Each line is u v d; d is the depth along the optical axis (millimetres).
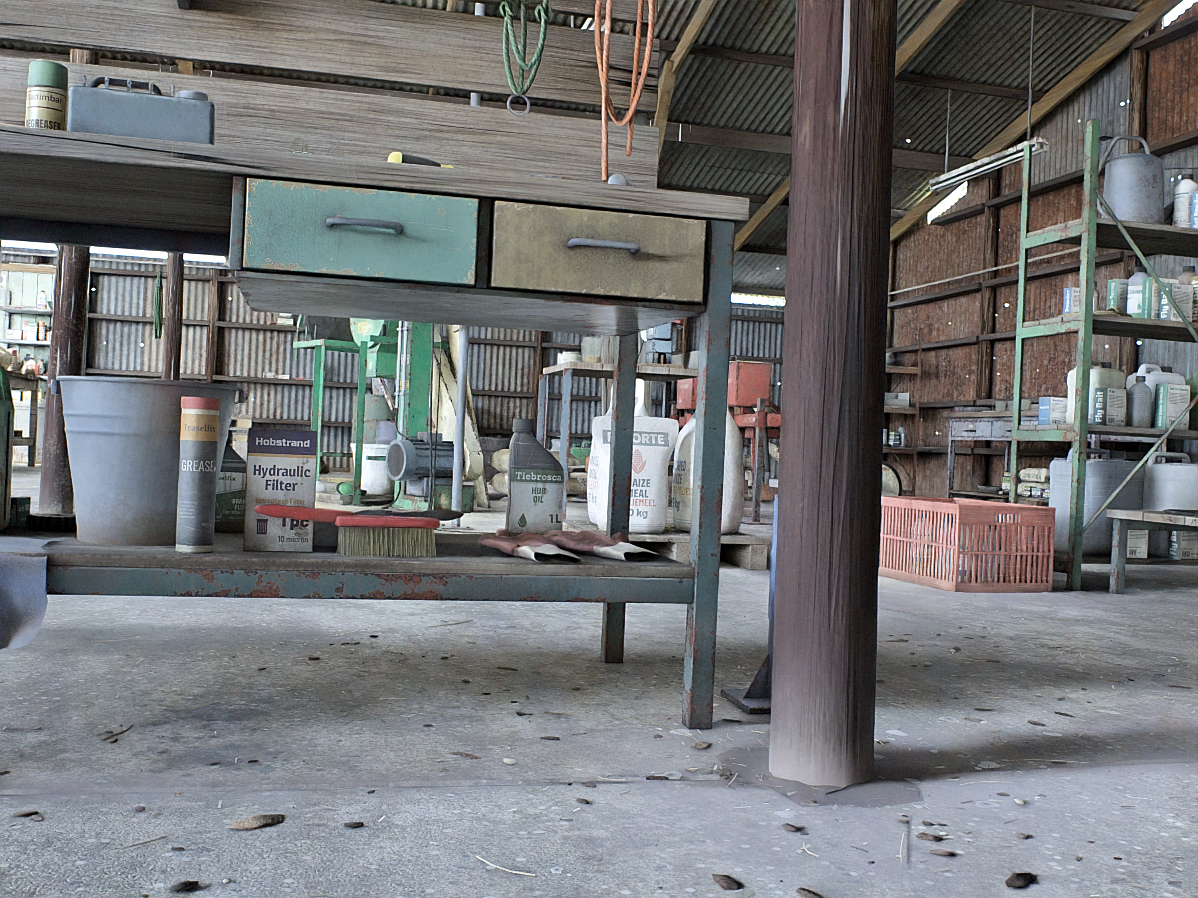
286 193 1685
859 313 1578
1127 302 4525
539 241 1776
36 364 12460
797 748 1571
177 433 1794
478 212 1755
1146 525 4145
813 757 1562
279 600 3057
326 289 1791
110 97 1748
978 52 9423
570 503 8724
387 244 1721
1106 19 8962
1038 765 1727
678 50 9100
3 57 2079
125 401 1757
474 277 1753
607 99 2277
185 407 1723
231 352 13133
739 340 14580
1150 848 1361
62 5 2102
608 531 2405
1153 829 1434
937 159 10595
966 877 1244
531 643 2587
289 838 1271
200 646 2362
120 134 1753
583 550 1966
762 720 1942
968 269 11350
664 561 1937
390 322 7417
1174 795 1589
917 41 8924
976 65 9607
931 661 2582
